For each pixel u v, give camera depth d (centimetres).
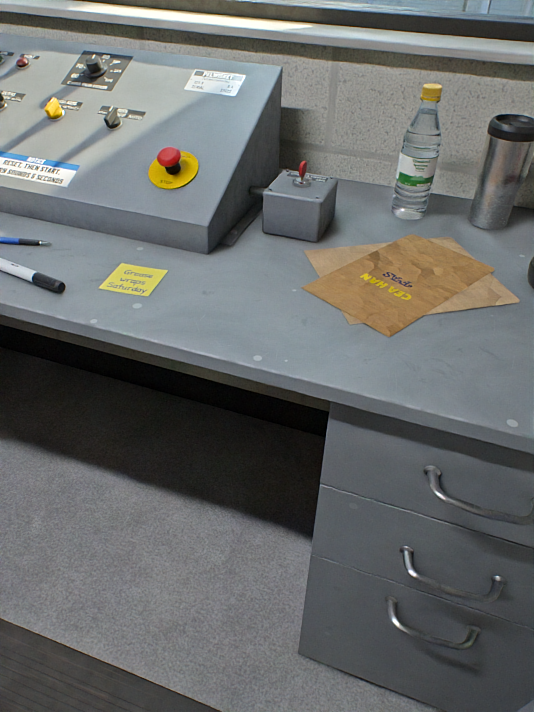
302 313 78.0
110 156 96.6
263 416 167.5
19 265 82.6
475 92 100.3
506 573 77.9
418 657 98.4
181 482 149.6
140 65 107.1
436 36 102.4
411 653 98.4
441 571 82.5
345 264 88.8
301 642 110.0
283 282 84.2
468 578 81.3
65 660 113.5
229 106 98.9
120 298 79.6
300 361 69.7
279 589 127.0
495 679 94.1
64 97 105.4
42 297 79.2
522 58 93.1
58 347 181.6
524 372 69.3
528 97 98.1
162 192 91.3
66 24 118.8
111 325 74.5
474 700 100.3
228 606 123.6
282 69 102.1
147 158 95.3
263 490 148.3
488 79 98.5
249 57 109.9
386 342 73.3
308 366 69.0
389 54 101.4
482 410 63.8
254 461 155.9
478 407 64.2
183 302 79.2
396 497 76.6
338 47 103.6
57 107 102.4
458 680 98.2
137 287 81.9
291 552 134.3
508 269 89.2
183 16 111.8
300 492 148.1
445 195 111.7
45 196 94.4
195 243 89.5
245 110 97.9
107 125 98.6
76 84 106.6
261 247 92.6
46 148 99.5
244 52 109.7
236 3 113.2
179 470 152.7
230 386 164.9
